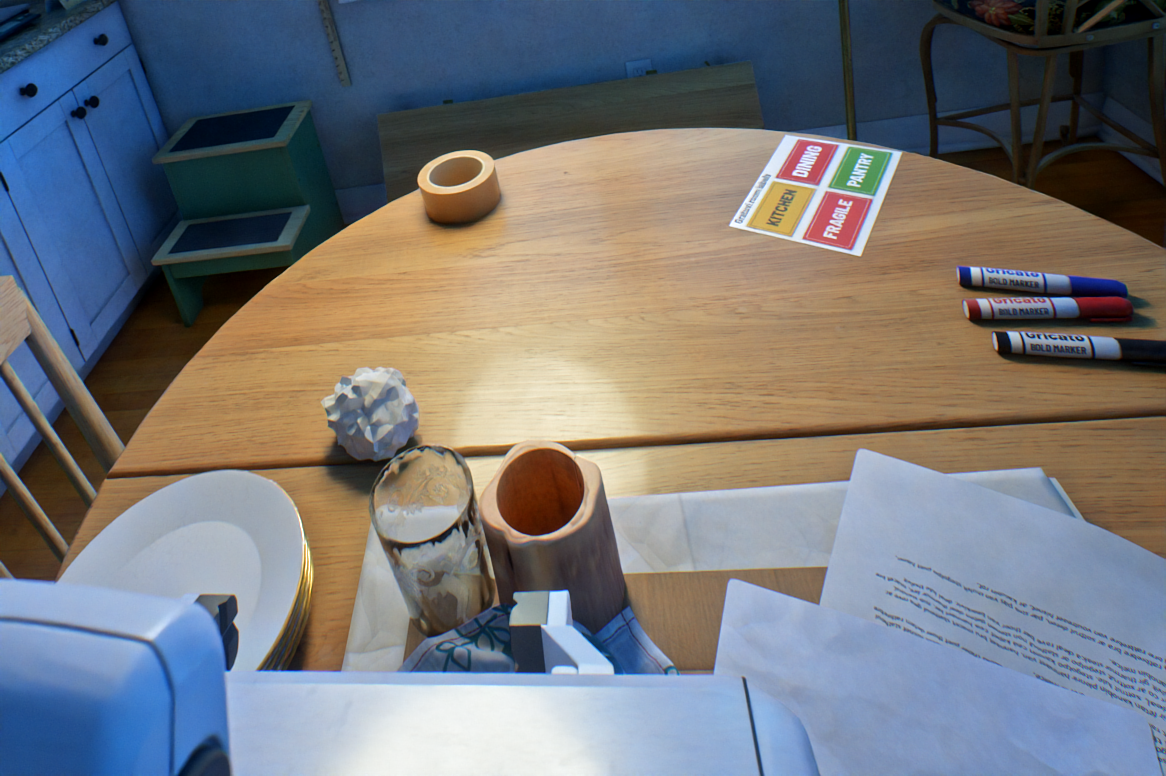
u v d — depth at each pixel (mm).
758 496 572
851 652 466
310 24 2280
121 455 772
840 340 714
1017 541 506
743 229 887
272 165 2133
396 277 943
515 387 744
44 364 940
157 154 2169
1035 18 1535
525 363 770
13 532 1634
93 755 61
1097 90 2072
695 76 2101
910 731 425
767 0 2095
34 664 66
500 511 513
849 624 479
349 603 585
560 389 731
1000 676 441
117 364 2070
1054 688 433
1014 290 725
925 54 1922
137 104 2347
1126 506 533
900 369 672
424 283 921
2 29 1993
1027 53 1604
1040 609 468
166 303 2281
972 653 454
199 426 785
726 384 696
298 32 2293
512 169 1119
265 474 712
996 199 845
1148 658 436
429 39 2251
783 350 717
